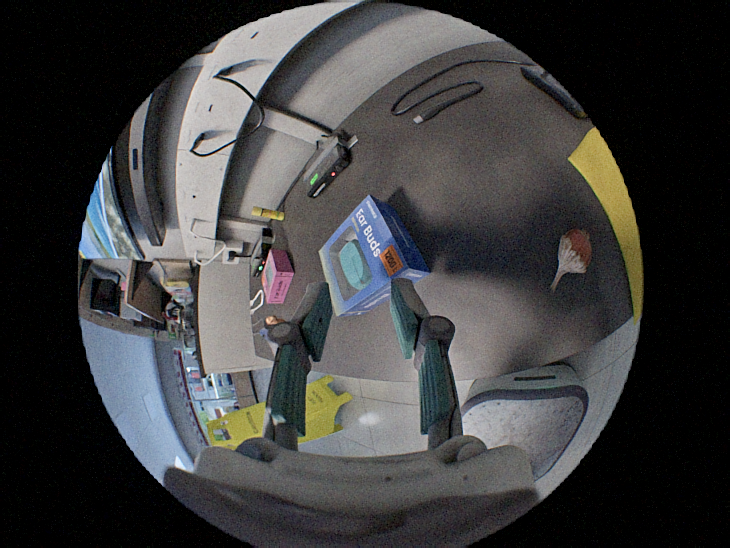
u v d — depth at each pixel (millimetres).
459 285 134
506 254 105
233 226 498
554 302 73
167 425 1332
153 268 503
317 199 309
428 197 154
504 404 260
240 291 768
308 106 223
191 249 442
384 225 143
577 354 226
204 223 364
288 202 429
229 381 3543
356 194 230
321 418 897
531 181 80
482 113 94
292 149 325
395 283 104
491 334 111
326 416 925
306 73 143
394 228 148
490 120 90
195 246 438
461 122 115
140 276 390
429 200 153
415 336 74
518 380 290
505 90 56
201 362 522
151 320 852
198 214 322
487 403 293
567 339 60
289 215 411
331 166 241
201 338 560
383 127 195
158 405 1406
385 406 826
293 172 398
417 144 158
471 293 126
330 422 980
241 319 733
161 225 286
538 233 83
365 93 212
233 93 100
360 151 229
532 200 83
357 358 216
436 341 60
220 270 714
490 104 82
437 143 140
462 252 132
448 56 79
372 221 152
